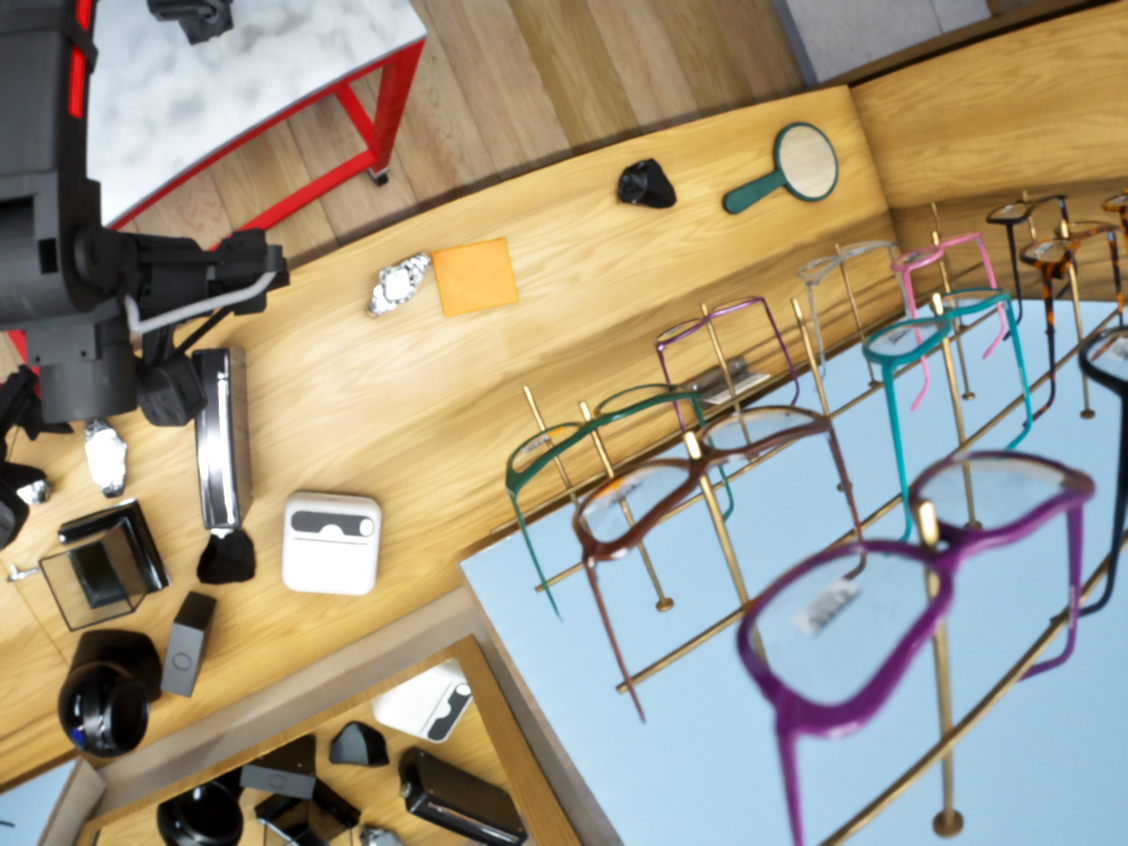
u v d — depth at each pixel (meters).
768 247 0.817
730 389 0.608
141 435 0.579
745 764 0.299
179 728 0.637
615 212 0.731
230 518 0.529
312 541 0.620
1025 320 0.668
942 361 0.663
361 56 0.602
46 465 0.540
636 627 0.452
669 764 0.320
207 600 0.621
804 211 0.829
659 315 0.775
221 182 1.168
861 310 0.896
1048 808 0.196
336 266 0.629
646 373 0.782
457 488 0.720
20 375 0.388
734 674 0.366
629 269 0.750
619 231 0.737
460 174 1.358
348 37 0.592
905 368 0.508
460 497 0.723
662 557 0.530
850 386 0.707
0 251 0.202
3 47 0.176
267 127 0.614
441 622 0.676
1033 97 0.575
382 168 1.192
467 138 1.347
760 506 0.542
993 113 0.638
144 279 0.327
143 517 0.590
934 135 0.740
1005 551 0.352
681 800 0.293
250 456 0.628
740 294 0.812
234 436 0.535
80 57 0.213
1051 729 0.229
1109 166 0.531
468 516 0.730
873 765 0.264
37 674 0.559
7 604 0.537
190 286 0.360
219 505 0.532
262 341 0.614
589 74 1.419
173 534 0.608
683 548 0.530
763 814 0.265
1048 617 0.288
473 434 0.716
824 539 0.457
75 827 0.465
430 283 0.669
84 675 0.490
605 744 0.353
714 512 0.297
